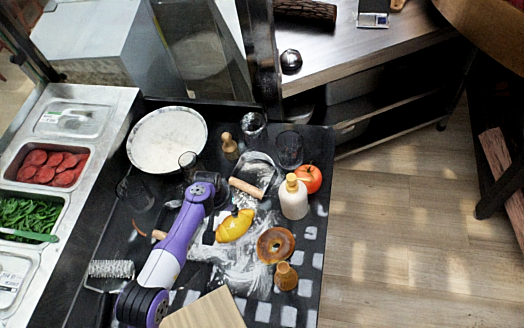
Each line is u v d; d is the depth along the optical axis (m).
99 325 0.912
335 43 1.436
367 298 1.712
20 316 0.840
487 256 1.756
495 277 1.701
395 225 1.887
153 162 1.103
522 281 1.680
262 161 1.153
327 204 1.051
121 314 0.525
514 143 1.794
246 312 0.916
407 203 1.944
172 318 0.914
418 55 1.894
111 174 1.096
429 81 1.792
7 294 0.867
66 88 1.241
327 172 1.107
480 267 1.732
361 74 1.634
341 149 1.969
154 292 0.535
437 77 1.801
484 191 1.761
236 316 0.901
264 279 0.956
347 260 1.817
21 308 0.850
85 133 1.117
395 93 1.774
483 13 1.196
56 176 1.082
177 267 0.582
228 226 0.994
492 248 1.773
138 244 1.045
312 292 0.926
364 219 1.922
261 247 0.977
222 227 1.002
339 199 1.998
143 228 1.071
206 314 0.911
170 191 1.129
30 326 0.839
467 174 1.997
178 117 1.194
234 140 1.208
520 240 1.635
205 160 1.178
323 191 1.075
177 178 1.152
